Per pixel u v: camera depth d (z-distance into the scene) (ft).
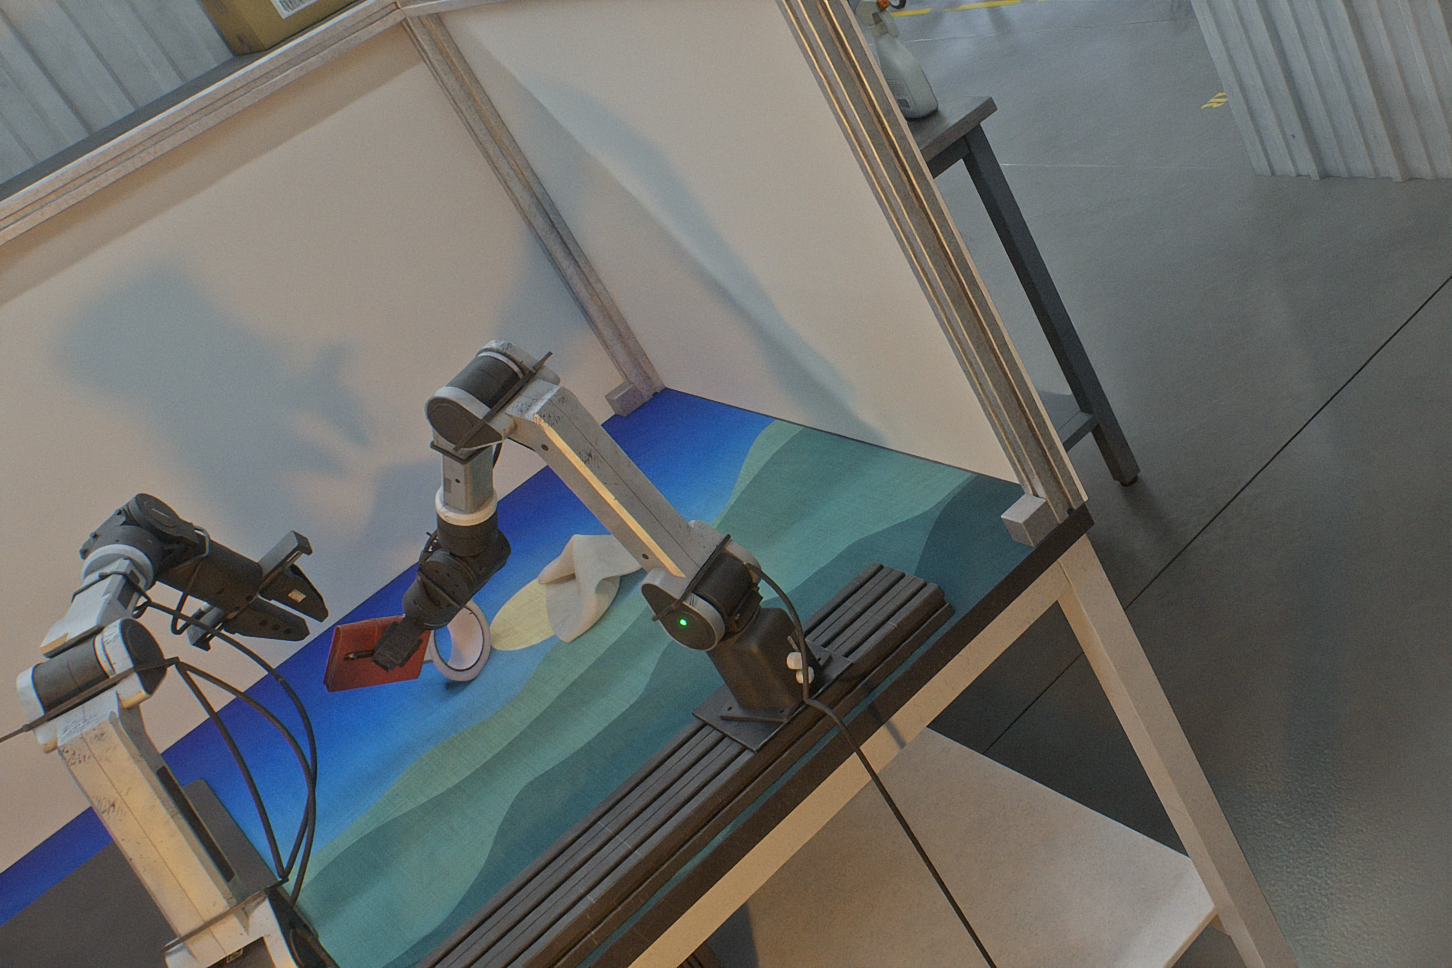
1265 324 12.126
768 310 6.602
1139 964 6.532
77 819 6.789
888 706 5.207
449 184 7.472
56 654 4.360
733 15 5.293
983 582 5.477
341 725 6.523
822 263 5.967
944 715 9.723
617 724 5.674
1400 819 7.614
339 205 7.178
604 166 6.913
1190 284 13.194
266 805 6.222
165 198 6.739
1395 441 10.183
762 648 4.941
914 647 5.294
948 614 5.367
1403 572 9.095
